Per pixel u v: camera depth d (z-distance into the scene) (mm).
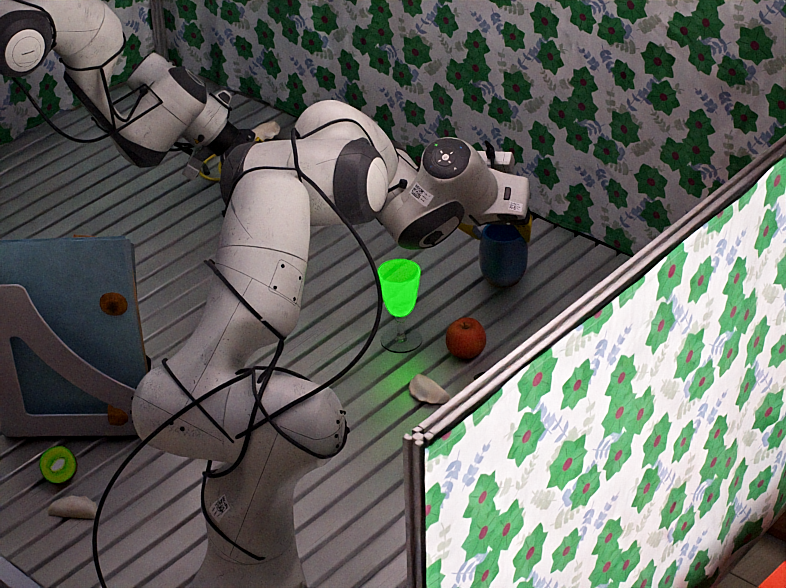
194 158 2780
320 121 2019
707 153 2475
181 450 1826
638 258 1560
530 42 2628
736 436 1910
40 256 2185
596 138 2625
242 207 1856
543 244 2726
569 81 2602
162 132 2610
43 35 2292
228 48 3177
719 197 1657
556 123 2668
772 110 2350
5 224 2838
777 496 2115
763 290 1809
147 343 2527
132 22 3234
